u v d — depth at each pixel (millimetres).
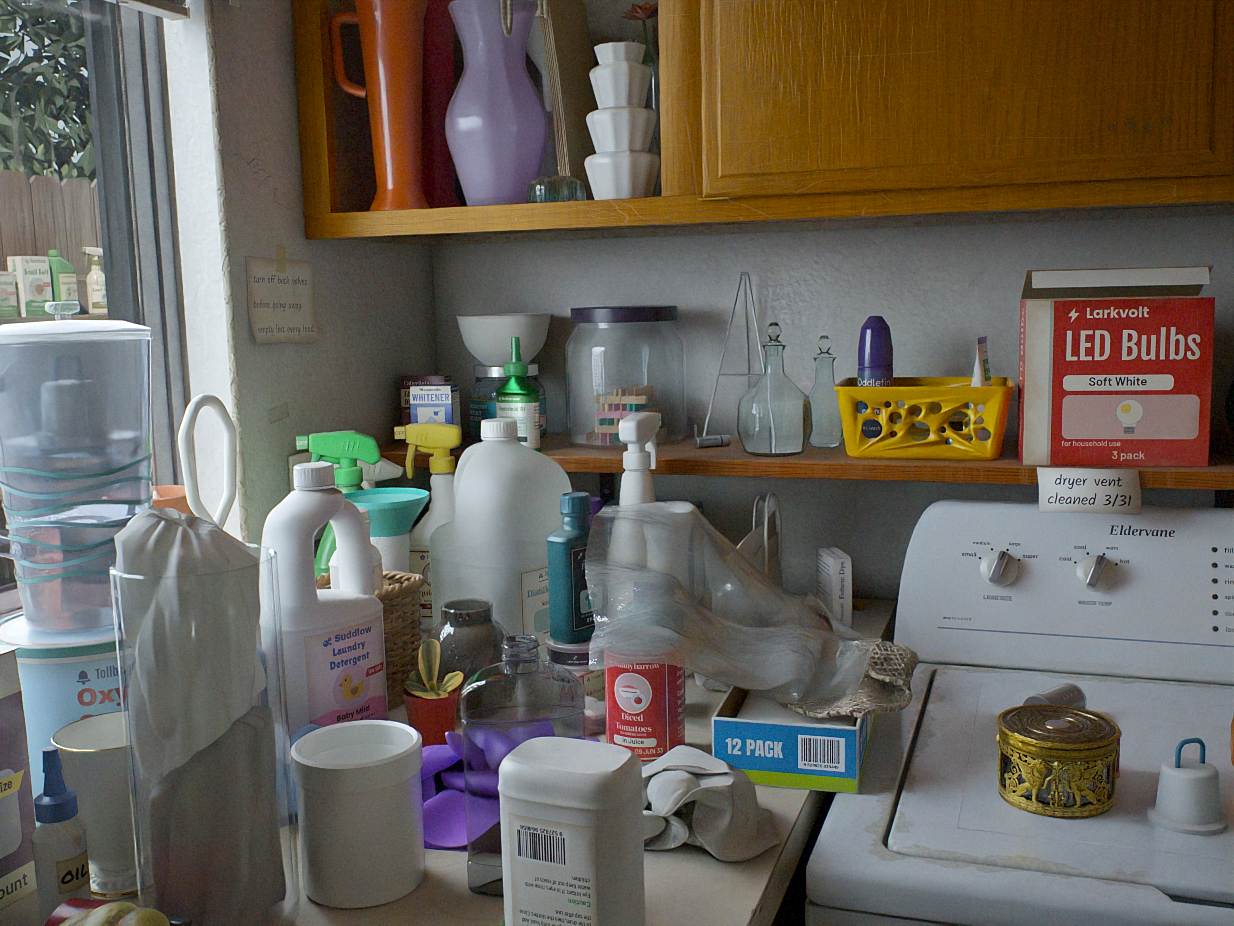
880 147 1267
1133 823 983
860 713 1068
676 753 1025
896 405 1444
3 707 888
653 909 871
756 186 1321
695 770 990
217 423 1420
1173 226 1513
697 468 1508
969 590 1420
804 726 1061
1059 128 1209
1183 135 1174
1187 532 1364
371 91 1512
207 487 1438
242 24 1401
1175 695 1280
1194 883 886
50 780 841
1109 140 1196
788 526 1728
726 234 1697
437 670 1198
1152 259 1526
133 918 697
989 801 1031
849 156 1279
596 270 1766
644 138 1410
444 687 1190
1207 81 1161
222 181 1376
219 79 1365
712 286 1714
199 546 801
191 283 1404
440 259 1844
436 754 1056
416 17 1503
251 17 1416
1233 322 1506
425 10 1520
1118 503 1343
